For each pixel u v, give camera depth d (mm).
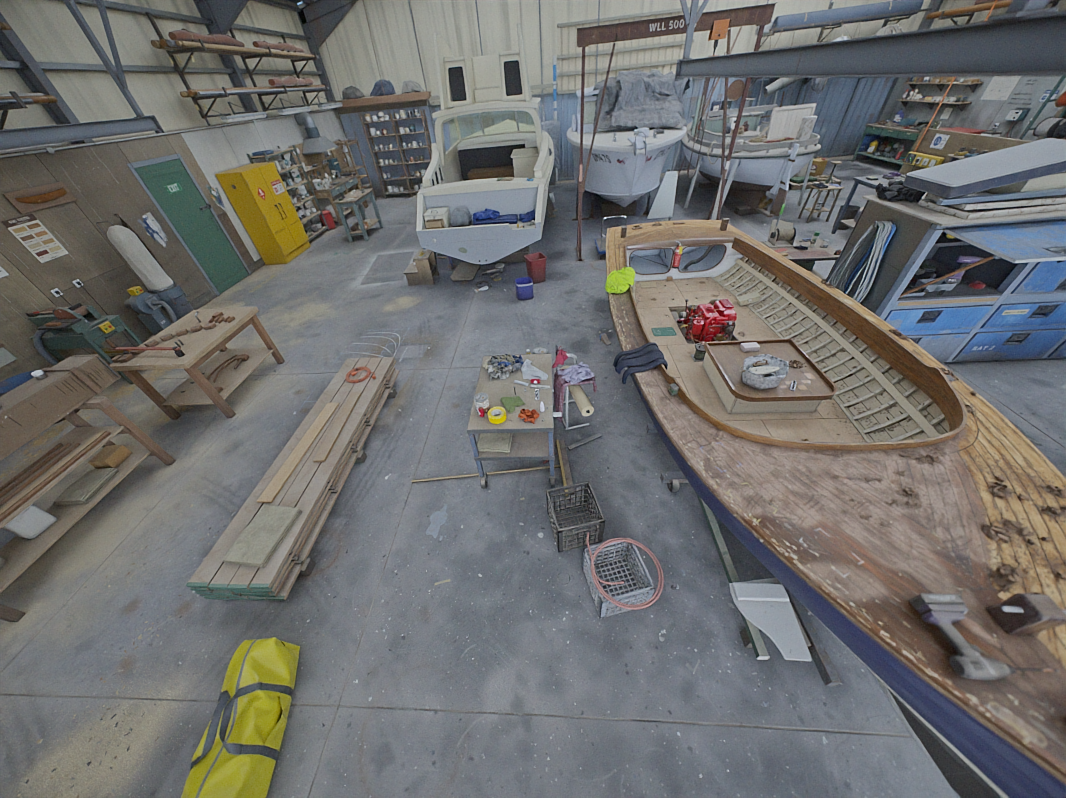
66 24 5091
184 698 2203
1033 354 3706
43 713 2212
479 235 5583
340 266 7655
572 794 1780
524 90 6579
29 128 3848
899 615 1394
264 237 7679
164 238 6013
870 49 1848
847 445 1945
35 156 4567
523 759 1883
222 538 2642
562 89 10673
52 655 2447
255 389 4549
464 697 2091
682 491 2975
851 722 1892
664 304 4417
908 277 3263
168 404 4066
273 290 6949
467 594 2509
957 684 1238
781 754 1826
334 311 6048
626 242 4767
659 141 6464
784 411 2921
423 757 1920
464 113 6474
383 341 5182
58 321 4296
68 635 2533
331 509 3122
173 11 6539
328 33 9978
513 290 6100
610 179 7257
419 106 10895
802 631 2061
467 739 1957
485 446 2882
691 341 3863
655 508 2881
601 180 7530
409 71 10604
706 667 2105
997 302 3380
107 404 3164
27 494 2738
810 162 7592
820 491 1804
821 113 10787
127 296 5470
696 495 2938
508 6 9659
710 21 4944
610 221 8460
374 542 2858
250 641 2122
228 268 7172
